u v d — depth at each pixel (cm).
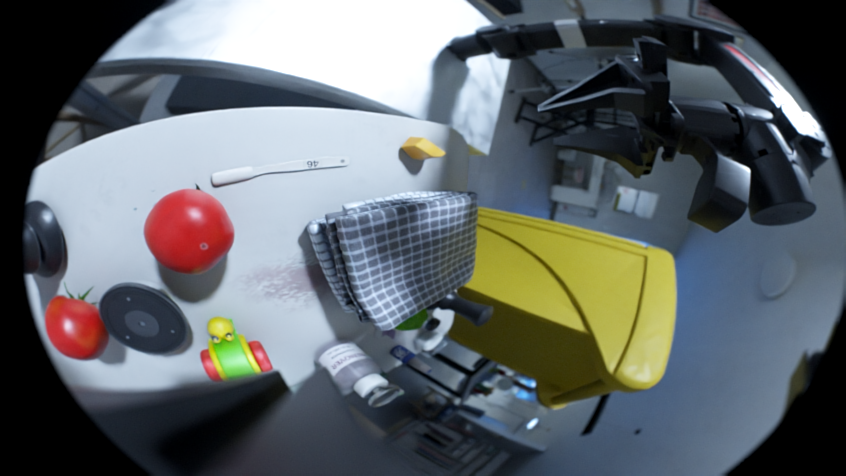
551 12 53.7
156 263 8.4
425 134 23.4
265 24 6.4
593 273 61.5
